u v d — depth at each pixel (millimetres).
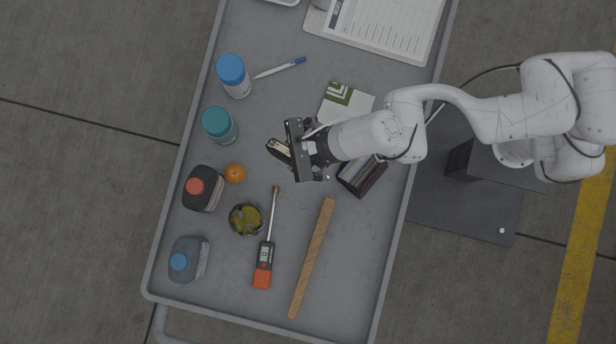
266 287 1614
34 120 2479
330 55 1685
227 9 1693
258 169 1661
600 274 2432
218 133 1470
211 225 1649
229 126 1488
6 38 2504
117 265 2434
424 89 1259
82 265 2434
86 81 2491
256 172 1660
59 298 2424
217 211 1652
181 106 2483
